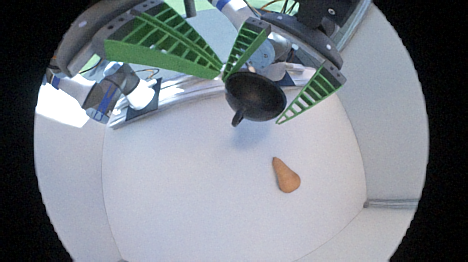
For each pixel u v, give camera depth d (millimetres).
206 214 296
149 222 273
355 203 278
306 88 98
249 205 306
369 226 139
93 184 241
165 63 60
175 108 399
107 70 159
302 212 293
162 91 421
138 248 226
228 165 341
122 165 329
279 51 211
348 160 341
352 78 307
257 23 89
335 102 430
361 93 285
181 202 305
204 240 268
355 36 163
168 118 386
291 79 394
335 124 391
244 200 311
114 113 402
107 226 221
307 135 372
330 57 71
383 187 181
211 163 342
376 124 236
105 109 181
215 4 145
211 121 382
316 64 1345
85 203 160
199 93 369
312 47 80
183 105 402
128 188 304
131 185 309
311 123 387
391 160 155
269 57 203
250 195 315
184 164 340
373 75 180
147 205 293
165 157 345
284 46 216
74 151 167
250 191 319
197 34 69
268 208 302
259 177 331
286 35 88
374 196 226
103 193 282
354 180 312
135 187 308
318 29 63
